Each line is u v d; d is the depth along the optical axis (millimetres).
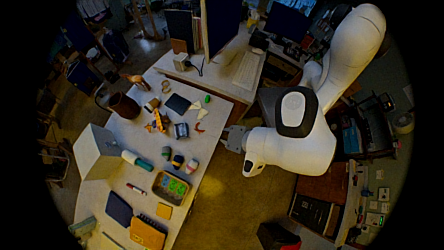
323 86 200
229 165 1270
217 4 287
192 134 524
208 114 579
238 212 1040
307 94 142
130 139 452
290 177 1293
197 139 518
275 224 986
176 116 547
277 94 754
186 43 587
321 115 134
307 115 135
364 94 740
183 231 842
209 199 1070
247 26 1033
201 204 1030
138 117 507
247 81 603
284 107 169
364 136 555
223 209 1038
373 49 58
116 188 333
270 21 756
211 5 264
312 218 663
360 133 638
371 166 462
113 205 273
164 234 275
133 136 462
